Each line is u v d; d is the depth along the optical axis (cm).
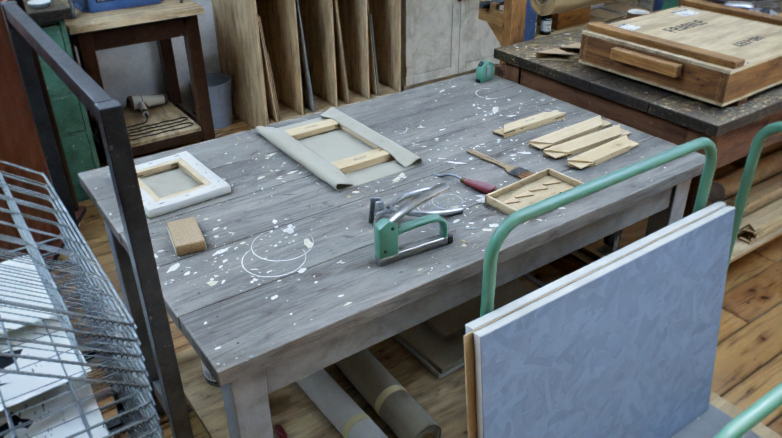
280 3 380.1
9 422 117.8
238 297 130.8
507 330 128.2
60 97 302.9
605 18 523.3
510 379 133.2
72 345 108.3
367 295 131.0
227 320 124.8
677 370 171.6
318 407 188.9
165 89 401.5
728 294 263.3
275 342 119.5
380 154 180.4
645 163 142.8
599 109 215.7
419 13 425.0
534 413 141.3
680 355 170.2
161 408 211.2
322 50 403.9
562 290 136.5
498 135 195.6
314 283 134.5
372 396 187.2
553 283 138.6
